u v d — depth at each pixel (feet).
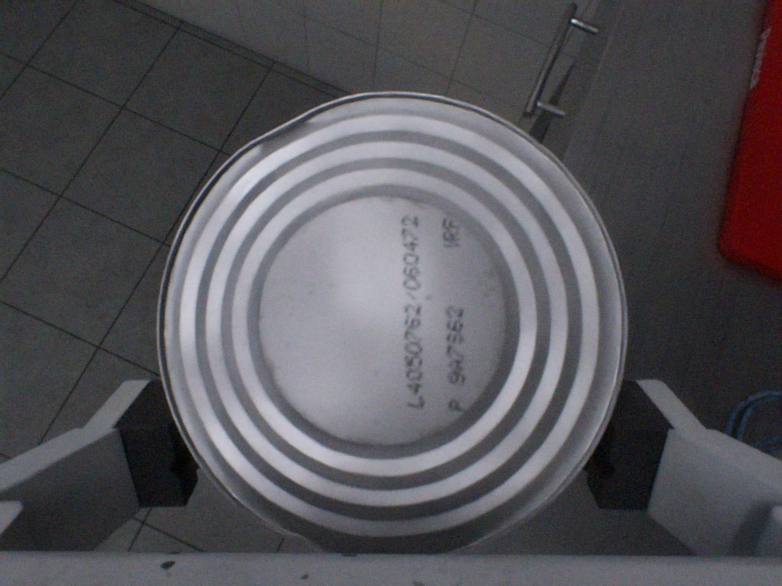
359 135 0.279
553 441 0.249
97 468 0.267
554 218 0.260
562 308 0.254
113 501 0.279
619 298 0.252
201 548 3.692
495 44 3.571
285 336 0.271
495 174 0.265
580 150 1.377
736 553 0.247
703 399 1.221
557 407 0.250
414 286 0.265
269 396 0.271
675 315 1.273
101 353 3.994
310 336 0.269
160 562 0.166
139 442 0.279
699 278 1.305
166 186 4.402
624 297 0.248
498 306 0.258
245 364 0.274
